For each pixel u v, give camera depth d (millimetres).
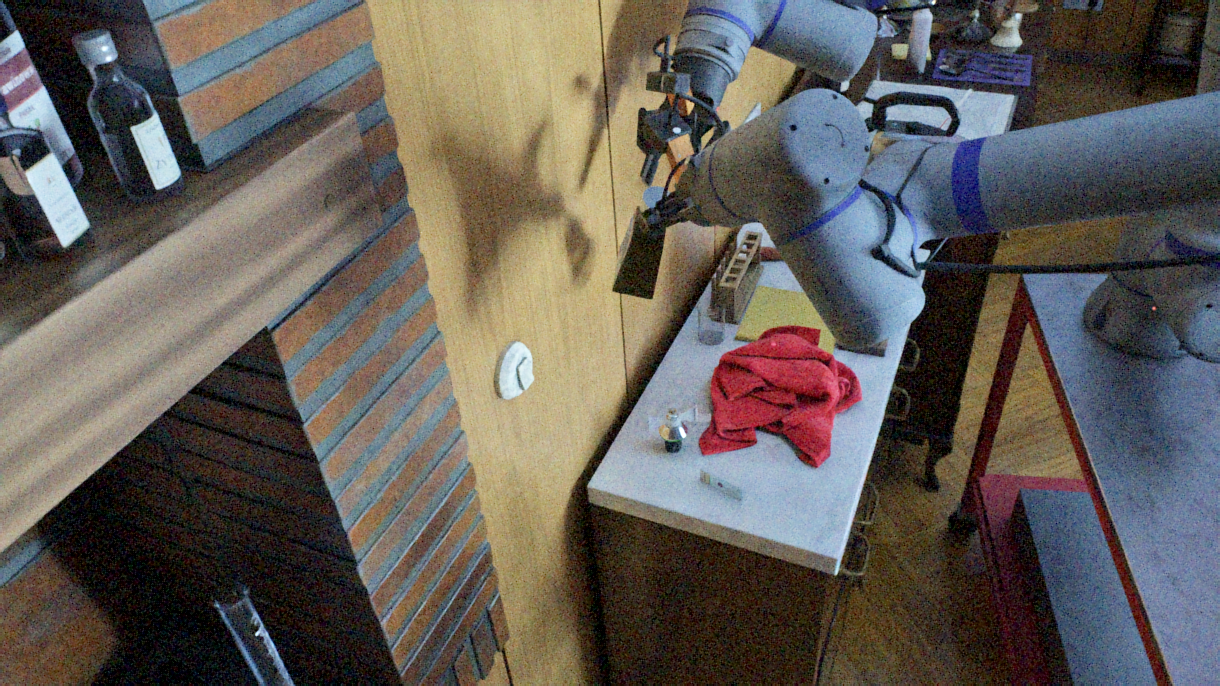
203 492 916
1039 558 1840
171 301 552
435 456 975
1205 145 749
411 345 883
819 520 1328
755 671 1528
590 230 1280
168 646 1160
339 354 782
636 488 1403
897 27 2613
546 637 1453
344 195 680
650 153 1197
